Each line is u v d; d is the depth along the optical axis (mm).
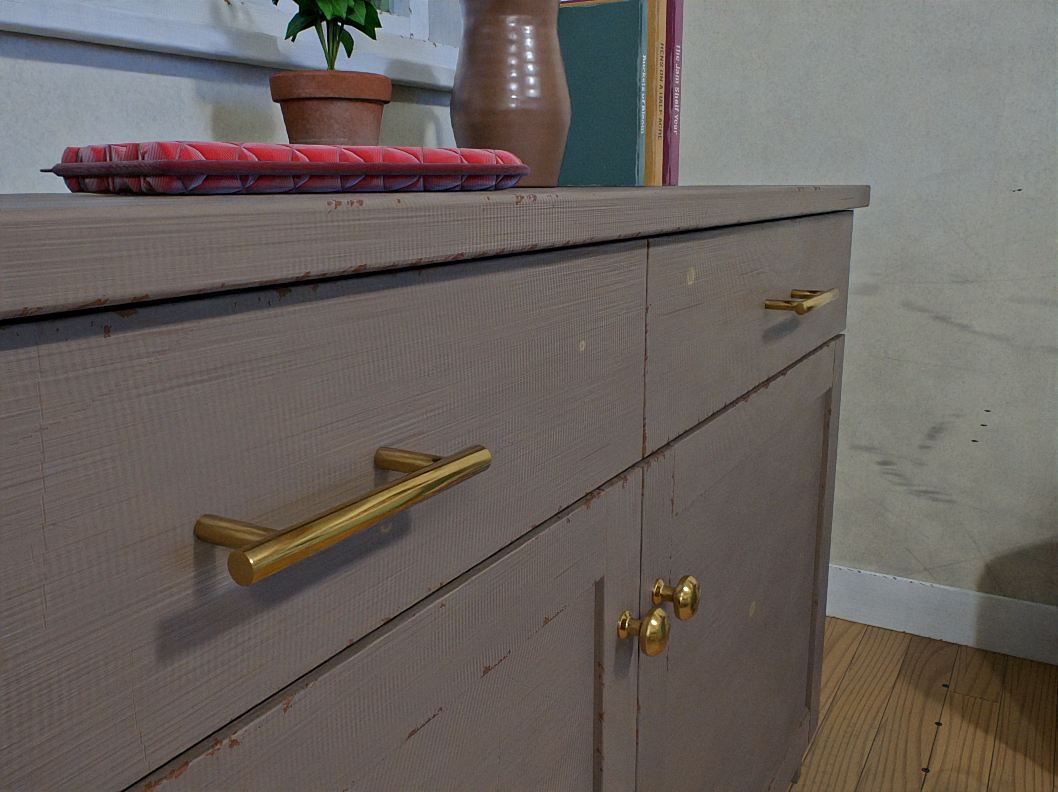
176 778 324
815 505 1229
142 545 301
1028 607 1718
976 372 1696
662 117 1179
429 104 1162
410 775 464
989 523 1734
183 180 464
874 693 1625
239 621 341
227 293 327
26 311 244
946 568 1788
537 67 922
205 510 322
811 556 1241
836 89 1721
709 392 778
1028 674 1684
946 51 1620
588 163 1175
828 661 1734
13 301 240
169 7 824
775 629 1106
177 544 313
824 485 1234
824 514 1246
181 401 308
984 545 1746
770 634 1087
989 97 1602
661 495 706
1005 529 1723
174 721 320
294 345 351
